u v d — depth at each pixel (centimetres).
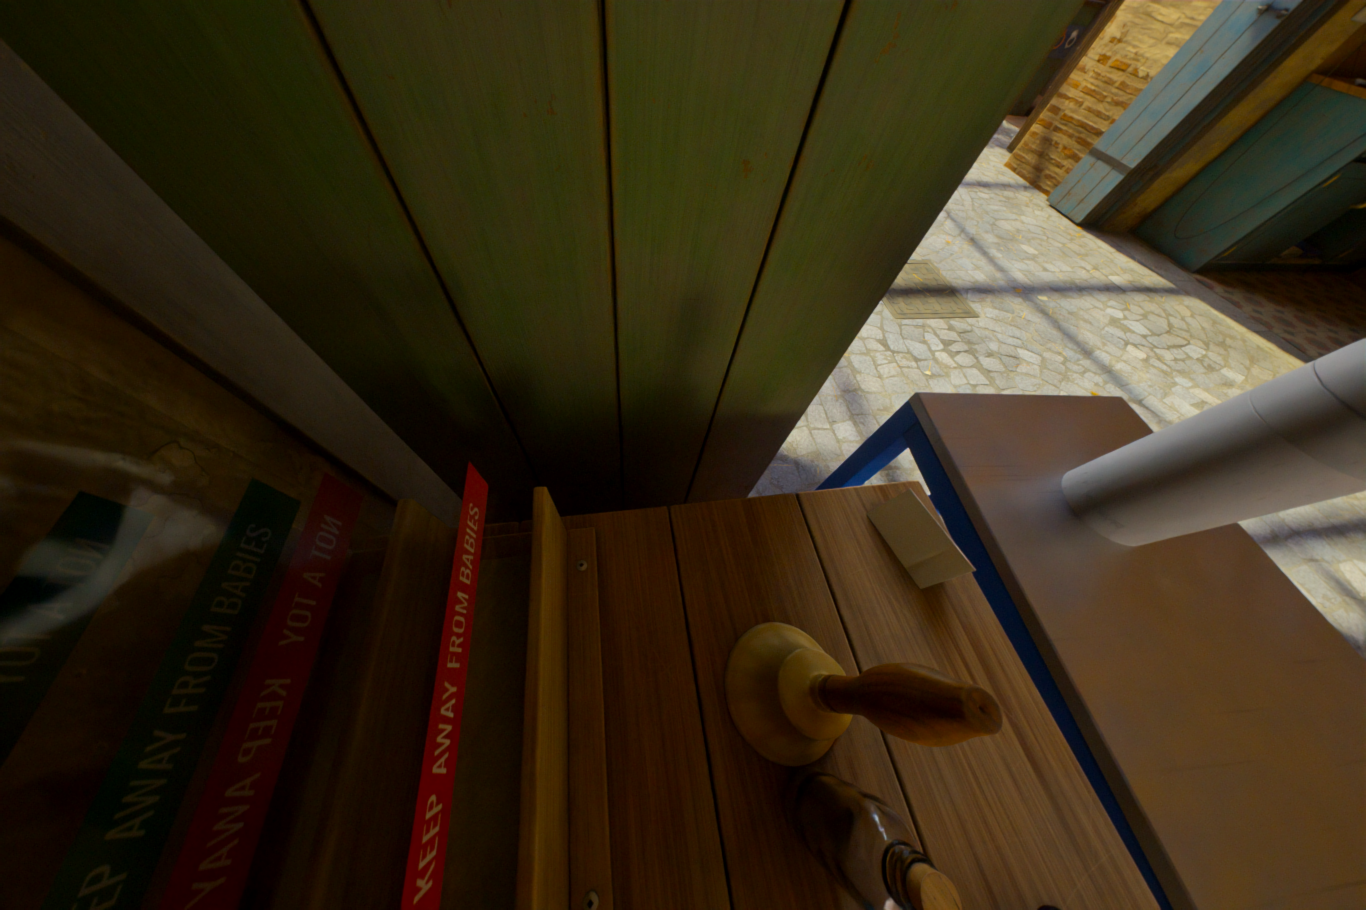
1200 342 199.9
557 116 15.6
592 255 21.0
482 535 14.5
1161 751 27.2
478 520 14.3
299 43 13.0
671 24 13.8
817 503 31.8
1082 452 42.5
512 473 41.3
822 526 30.7
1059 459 41.6
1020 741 23.9
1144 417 162.8
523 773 14.4
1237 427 27.8
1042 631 31.3
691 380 31.6
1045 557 34.8
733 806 20.9
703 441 41.9
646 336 26.7
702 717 23.2
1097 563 35.0
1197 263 240.8
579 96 15.2
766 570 28.2
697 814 20.5
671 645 24.9
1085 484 37.2
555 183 17.7
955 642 26.8
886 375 160.5
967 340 180.3
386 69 13.8
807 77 15.6
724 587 27.3
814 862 20.0
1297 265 256.7
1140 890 20.7
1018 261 228.6
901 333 177.8
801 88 15.9
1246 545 37.9
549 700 17.3
